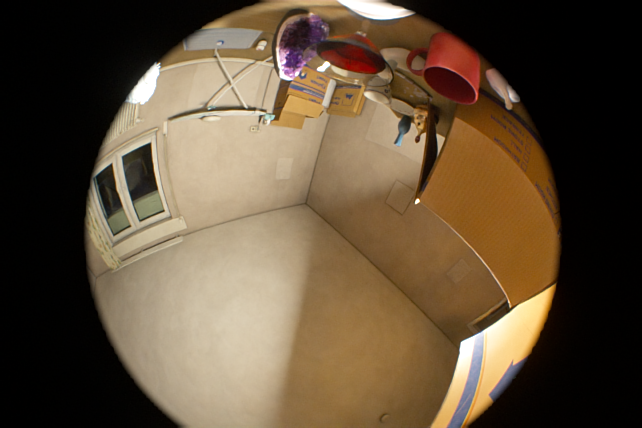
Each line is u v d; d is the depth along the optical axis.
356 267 2.076
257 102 1.103
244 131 1.303
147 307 0.499
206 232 1.699
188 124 0.696
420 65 0.060
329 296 1.594
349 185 2.136
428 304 1.558
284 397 0.597
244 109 1.073
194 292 1.032
